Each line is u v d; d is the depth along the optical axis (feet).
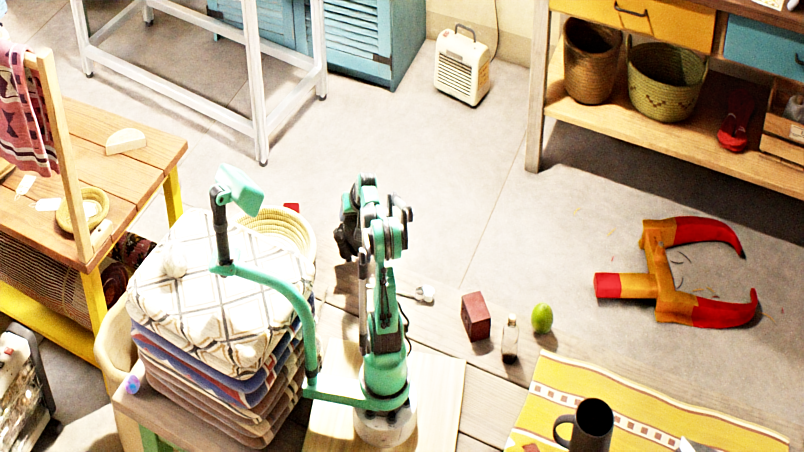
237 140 12.906
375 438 6.078
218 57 14.426
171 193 10.309
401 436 6.055
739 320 8.915
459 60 12.226
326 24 13.095
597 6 9.638
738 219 9.929
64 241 9.363
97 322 9.638
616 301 9.586
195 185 12.418
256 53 11.636
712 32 8.813
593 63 10.288
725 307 8.843
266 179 12.220
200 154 12.851
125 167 9.998
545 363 6.301
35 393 9.782
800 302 8.881
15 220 9.741
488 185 11.291
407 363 6.548
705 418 5.631
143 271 6.648
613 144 11.310
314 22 12.580
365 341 5.720
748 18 8.415
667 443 5.600
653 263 9.515
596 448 5.403
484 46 12.107
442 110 12.484
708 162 9.570
